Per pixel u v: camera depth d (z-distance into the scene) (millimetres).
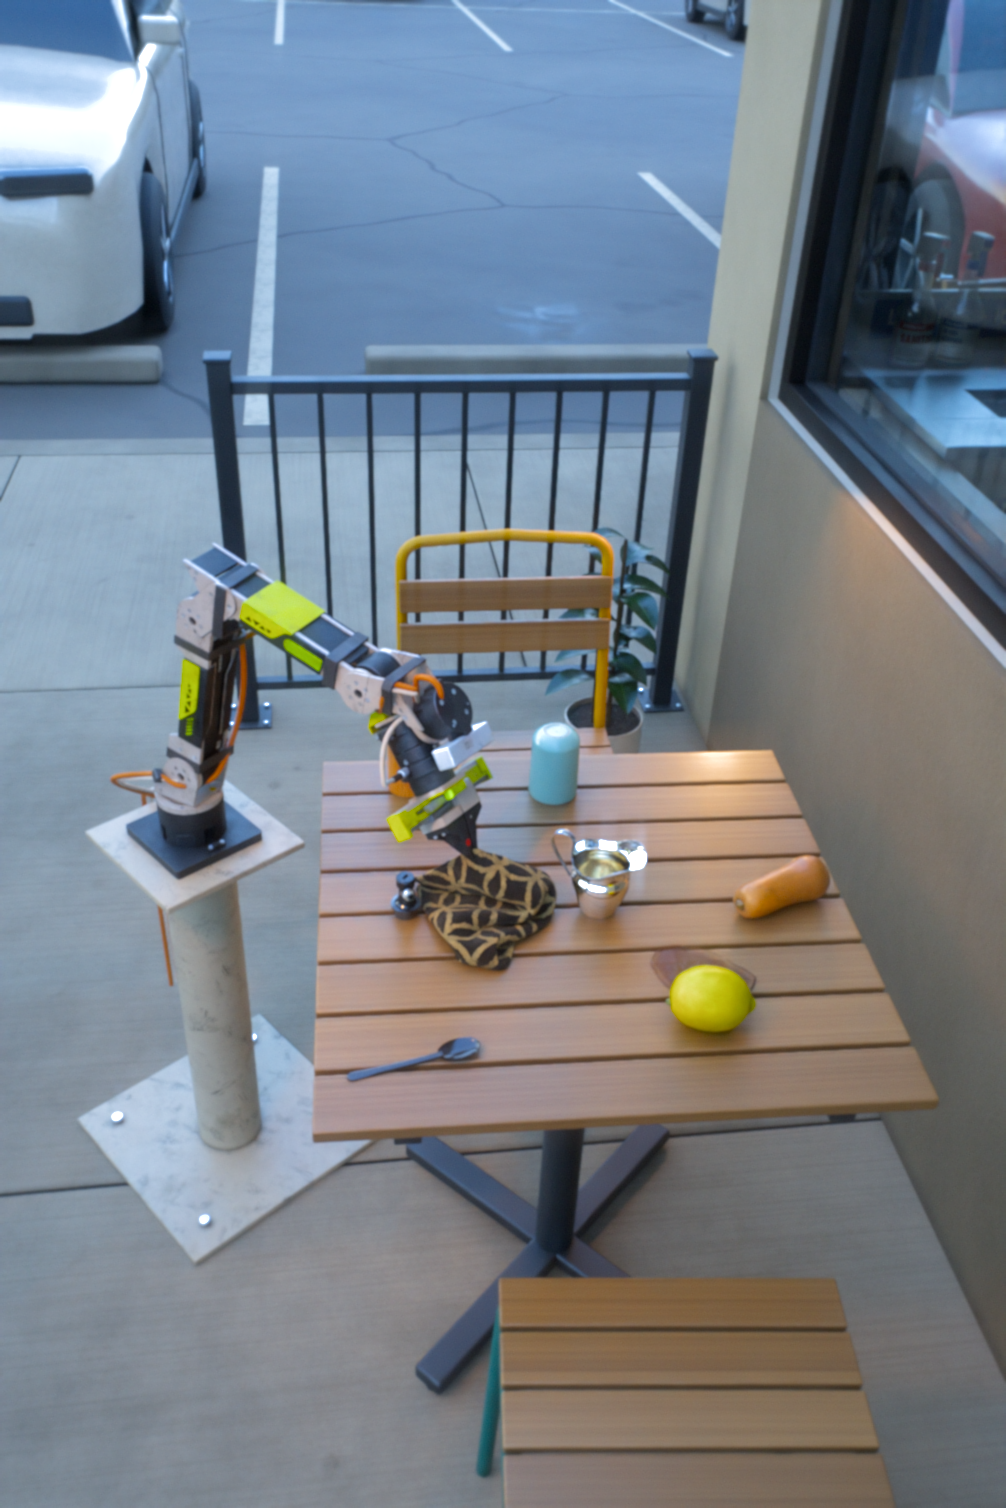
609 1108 1387
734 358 2935
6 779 3067
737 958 1587
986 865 1900
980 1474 1813
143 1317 1957
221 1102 2130
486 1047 1452
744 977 1557
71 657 3541
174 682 3454
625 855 1622
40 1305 1968
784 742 2721
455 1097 1392
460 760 1505
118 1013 2463
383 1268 2038
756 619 2863
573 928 1621
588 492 4615
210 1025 2028
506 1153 2228
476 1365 1913
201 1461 1787
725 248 2965
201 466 4679
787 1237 2111
